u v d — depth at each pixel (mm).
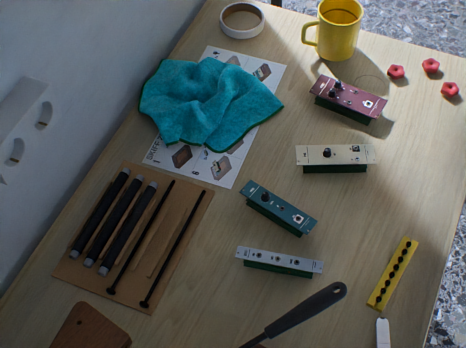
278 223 984
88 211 1002
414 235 971
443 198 1008
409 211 995
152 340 881
